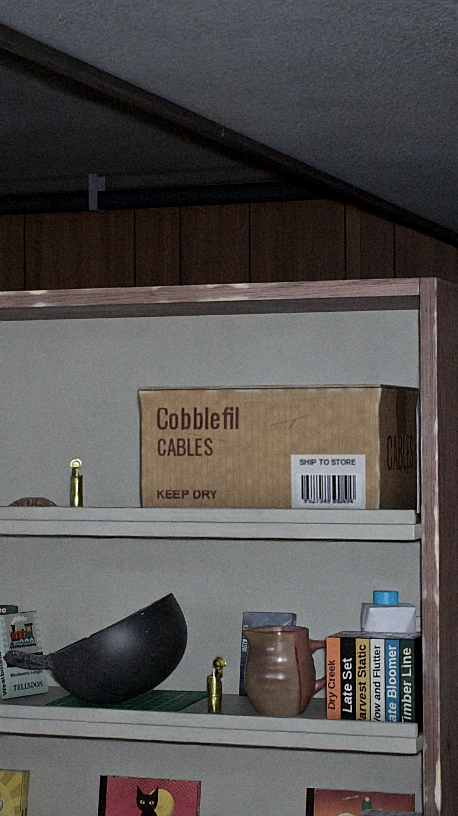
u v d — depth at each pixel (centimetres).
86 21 152.3
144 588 250.6
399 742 210.2
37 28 154.8
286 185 358.7
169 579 249.4
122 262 392.1
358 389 216.0
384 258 373.3
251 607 245.6
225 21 152.6
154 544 250.2
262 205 382.0
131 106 294.9
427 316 212.9
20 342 257.2
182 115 192.5
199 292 222.1
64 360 254.9
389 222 373.0
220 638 246.9
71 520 224.1
